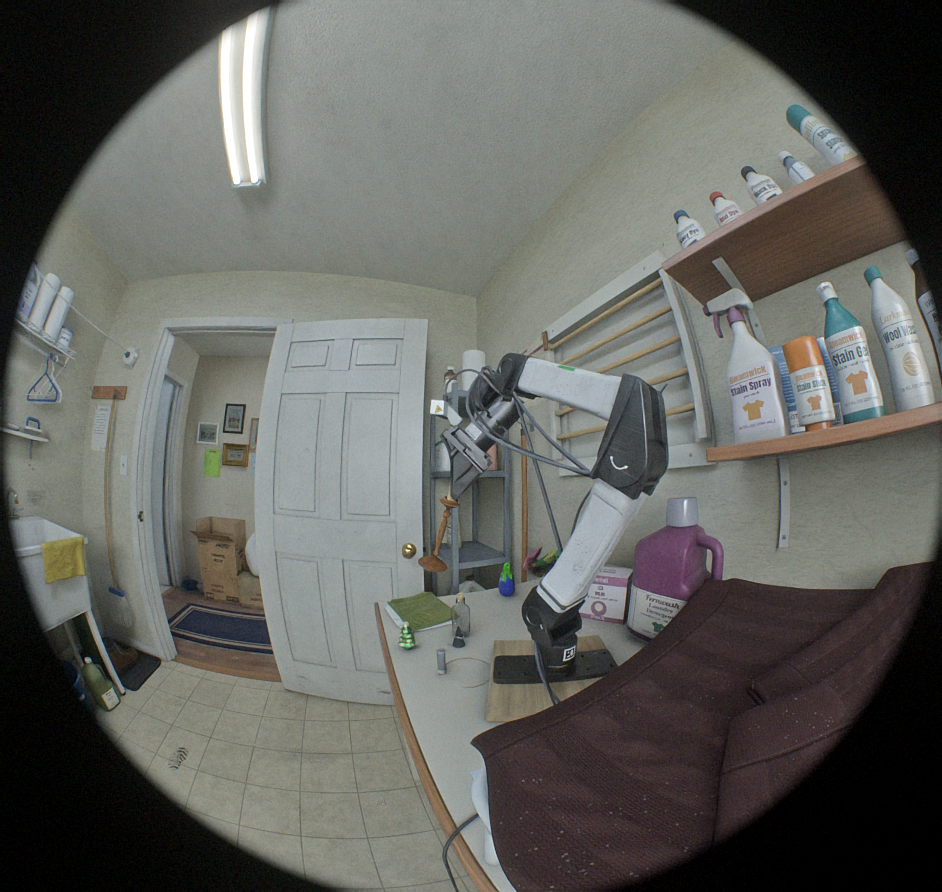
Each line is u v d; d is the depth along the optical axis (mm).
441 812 99
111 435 687
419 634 500
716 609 264
